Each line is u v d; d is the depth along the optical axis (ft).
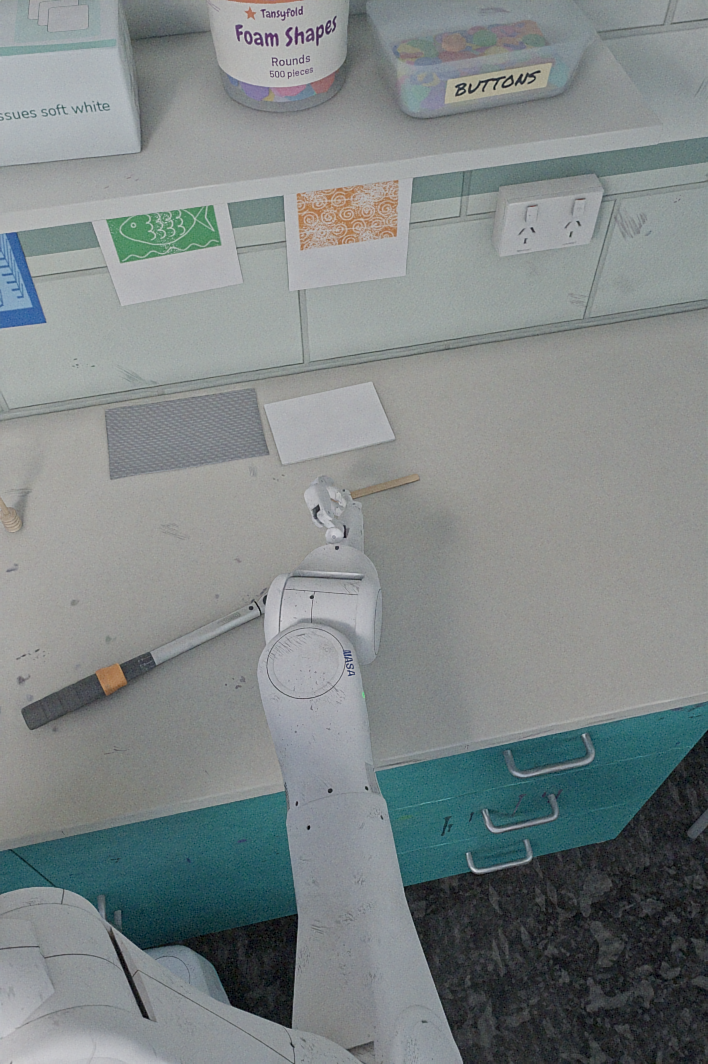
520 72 2.372
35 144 2.296
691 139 3.424
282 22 2.249
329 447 3.726
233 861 3.815
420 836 4.139
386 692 3.114
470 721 3.051
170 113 2.468
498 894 5.186
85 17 2.213
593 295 3.996
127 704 3.096
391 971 1.926
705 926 5.080
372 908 2.020
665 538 3.470
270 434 3.786
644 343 4.076
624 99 2.490
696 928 5.074
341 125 2.429
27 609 3.313
